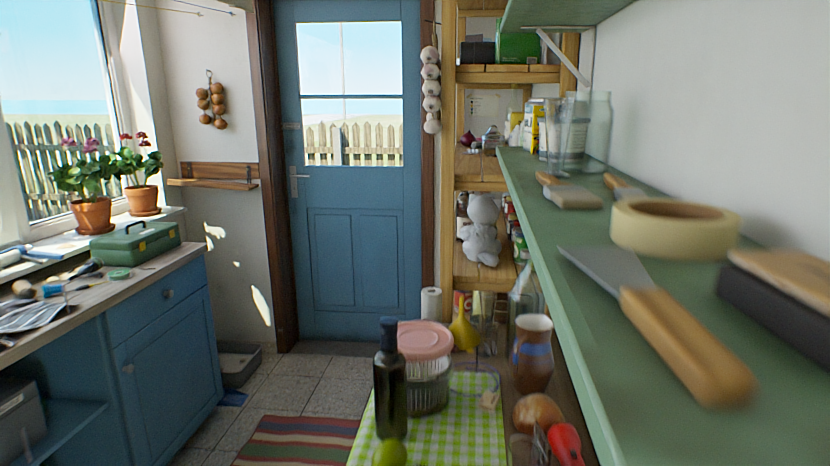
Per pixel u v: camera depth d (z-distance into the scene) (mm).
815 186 367
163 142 2489
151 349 1779
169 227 1990
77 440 1679
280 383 2562
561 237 448
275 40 2529
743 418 194
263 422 2234
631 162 807
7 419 1324
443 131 1319
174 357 1920
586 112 1147
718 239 379
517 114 1817
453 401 1074
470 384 1138
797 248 386
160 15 2403
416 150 2626
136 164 2227
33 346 1270
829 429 188
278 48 2547
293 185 2743
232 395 2451
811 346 235
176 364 1934
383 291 2876
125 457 1679
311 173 2716
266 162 2545
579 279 345
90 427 1657
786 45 406
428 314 1358
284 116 2643
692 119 581
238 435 2162
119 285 1626
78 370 1595
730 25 498
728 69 500
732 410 199
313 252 2857
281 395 2458
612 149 922
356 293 2903
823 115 361
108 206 2009
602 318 284
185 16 2393
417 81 2527
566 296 315
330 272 2875
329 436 2152
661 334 237
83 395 1622
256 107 2471
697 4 574
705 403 201
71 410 1566
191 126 2545
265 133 2503
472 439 953
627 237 411
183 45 2433
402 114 2582
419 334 1055
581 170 855
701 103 558
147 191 2268
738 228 390
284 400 2418
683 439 182
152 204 2311
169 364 1889
